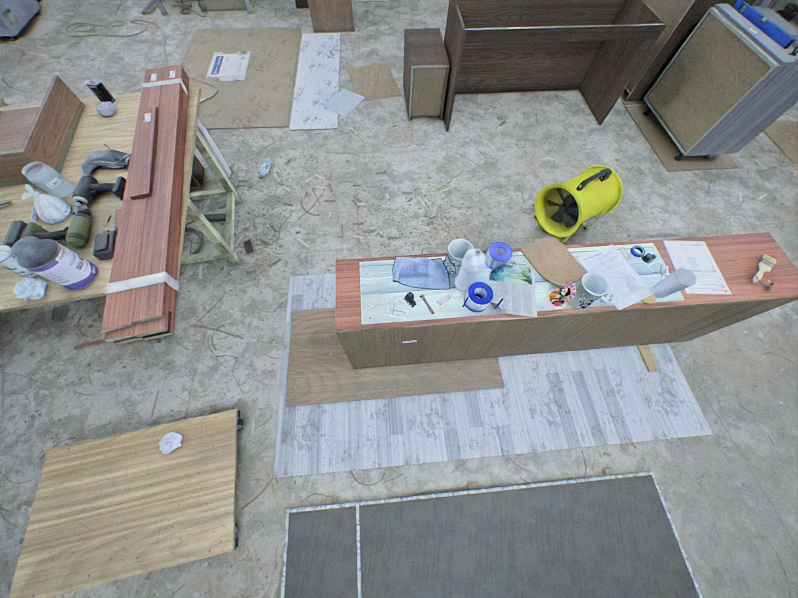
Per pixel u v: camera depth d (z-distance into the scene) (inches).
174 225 50.50
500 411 66.43
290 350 71.25
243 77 119.60
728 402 68.15
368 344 55.18
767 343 74.46
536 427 65.11
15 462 60.94
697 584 53.10
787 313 78.13
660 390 68.93
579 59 109.98
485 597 51.95
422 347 59.60
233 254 79.48
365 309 50.36
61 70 120.50
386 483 60.30
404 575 53.06
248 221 88.65
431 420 65.41
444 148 103.76
